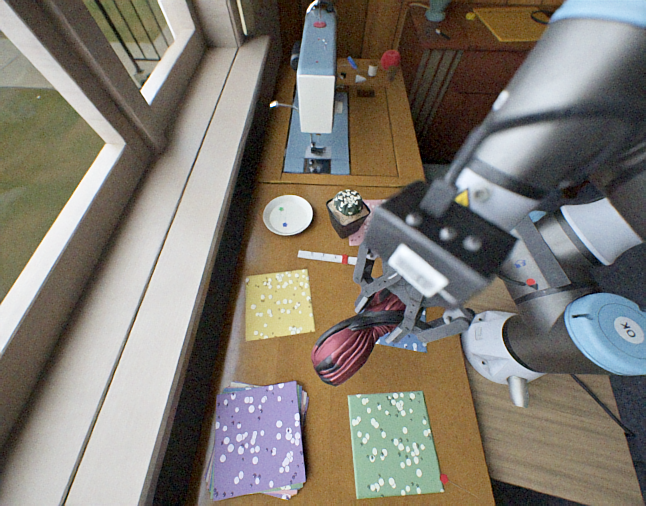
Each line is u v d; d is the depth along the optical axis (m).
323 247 0.493
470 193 0.156
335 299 0.444
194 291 0.359
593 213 0.274
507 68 1.022
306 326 0.420
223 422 0.345
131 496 0.255
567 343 0.269
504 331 0.362
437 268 0.114
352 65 0.807
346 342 0.274
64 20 0.302
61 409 0.290
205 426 0.353
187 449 0.497
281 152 0.619
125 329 0.333
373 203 0.547
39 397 0.295
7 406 0.273
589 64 0.106
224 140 0.512
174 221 0.416
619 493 0.345
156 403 0.294
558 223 0.292
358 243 0.498
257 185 0.567
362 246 0.258
